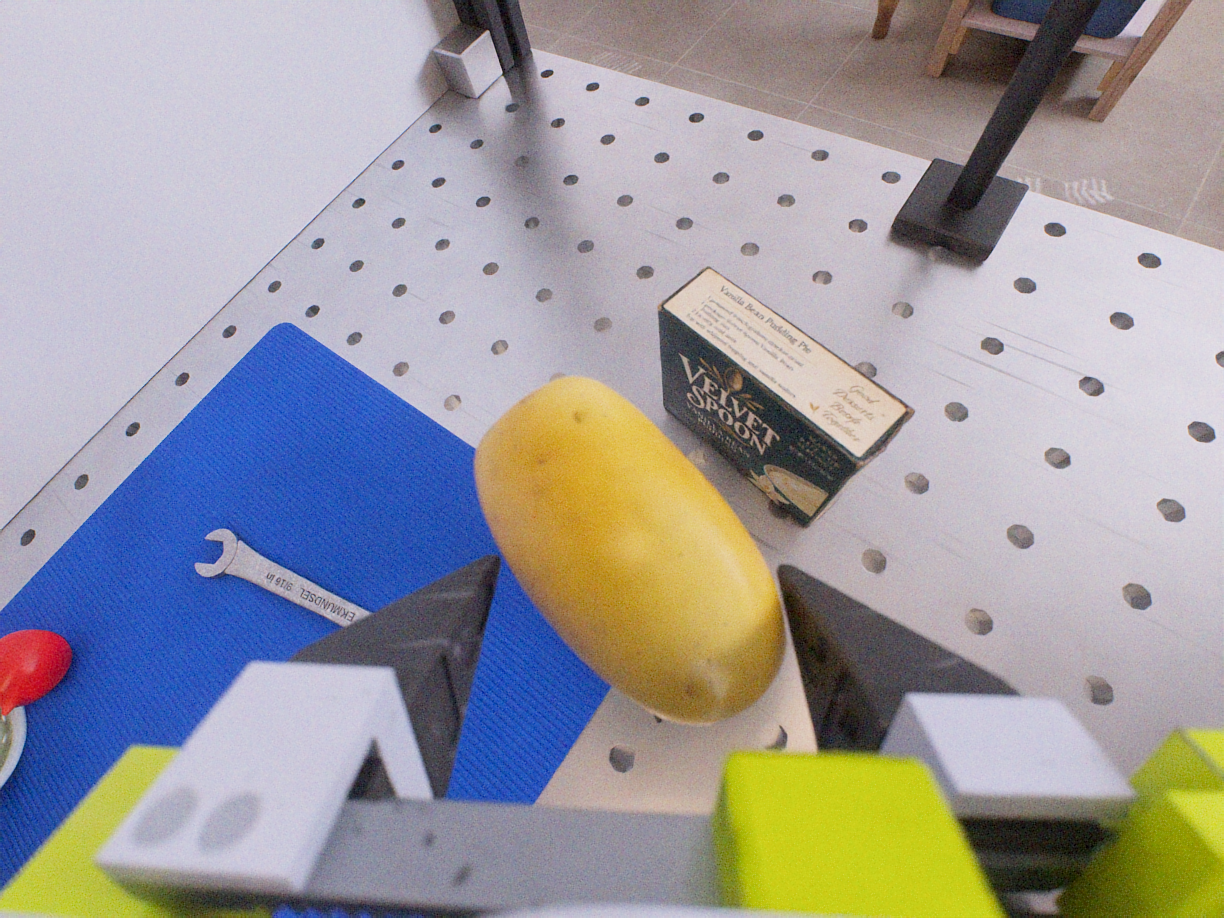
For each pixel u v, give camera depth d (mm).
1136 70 1089
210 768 62
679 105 399
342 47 373
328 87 379
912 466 265
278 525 312
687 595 112
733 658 113
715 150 374
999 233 295
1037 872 66
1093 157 1163
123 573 317
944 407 278
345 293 381
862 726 86
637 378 312
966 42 1370
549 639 260
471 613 114
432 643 96
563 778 238
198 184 345
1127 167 1139
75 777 273
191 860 53
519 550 123
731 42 1528
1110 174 1139
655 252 347
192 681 283
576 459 118
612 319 332
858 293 309
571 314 339
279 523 312
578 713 245
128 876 54
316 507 312
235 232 378
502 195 393
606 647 118
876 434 187
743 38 1526
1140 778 66
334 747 65
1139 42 1061
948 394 276
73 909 57
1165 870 55
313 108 378
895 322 298
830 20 1494
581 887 55
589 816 61
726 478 279
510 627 265
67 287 316
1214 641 216
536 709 248
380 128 426
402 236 394
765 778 52
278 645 282
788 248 330
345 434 329
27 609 319
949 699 72
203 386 370
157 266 350
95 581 318
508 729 247
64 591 320
